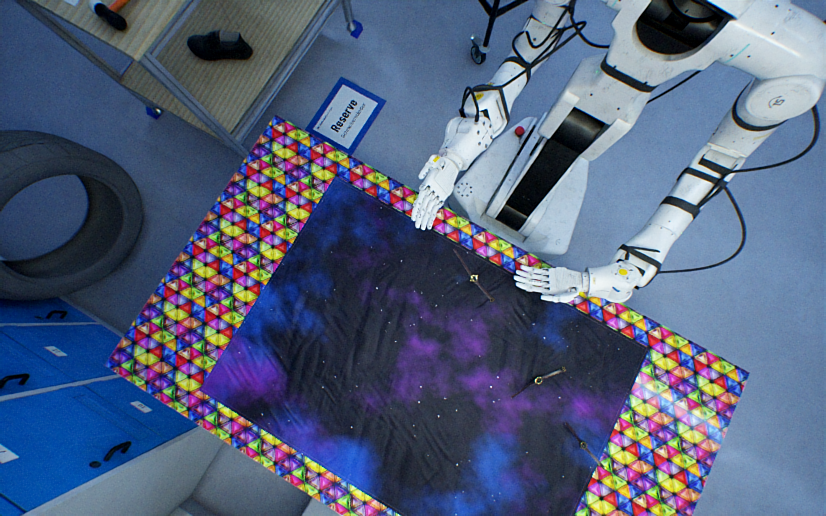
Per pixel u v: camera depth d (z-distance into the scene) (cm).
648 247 85.1
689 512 90.3
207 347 96.2
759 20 53.2
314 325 97.1
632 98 77.4
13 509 70.7
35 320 134.7
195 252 100.2
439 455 92.1
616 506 90.5
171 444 112.4
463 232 101.5
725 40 56.2
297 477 91.2
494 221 147.6
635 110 82.3
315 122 186.5
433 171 76.2
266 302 98.1
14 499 72.5
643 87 72.5
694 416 94.0
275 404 93.9
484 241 101.1
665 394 94.8
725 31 55.4
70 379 114.9
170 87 117.1
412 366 95.6
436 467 91.7
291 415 93.5
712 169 80.5
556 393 94.6
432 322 97.4
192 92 160.3
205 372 95.2
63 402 104.1
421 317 97.6
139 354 95.8
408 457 92.0
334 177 103.8
